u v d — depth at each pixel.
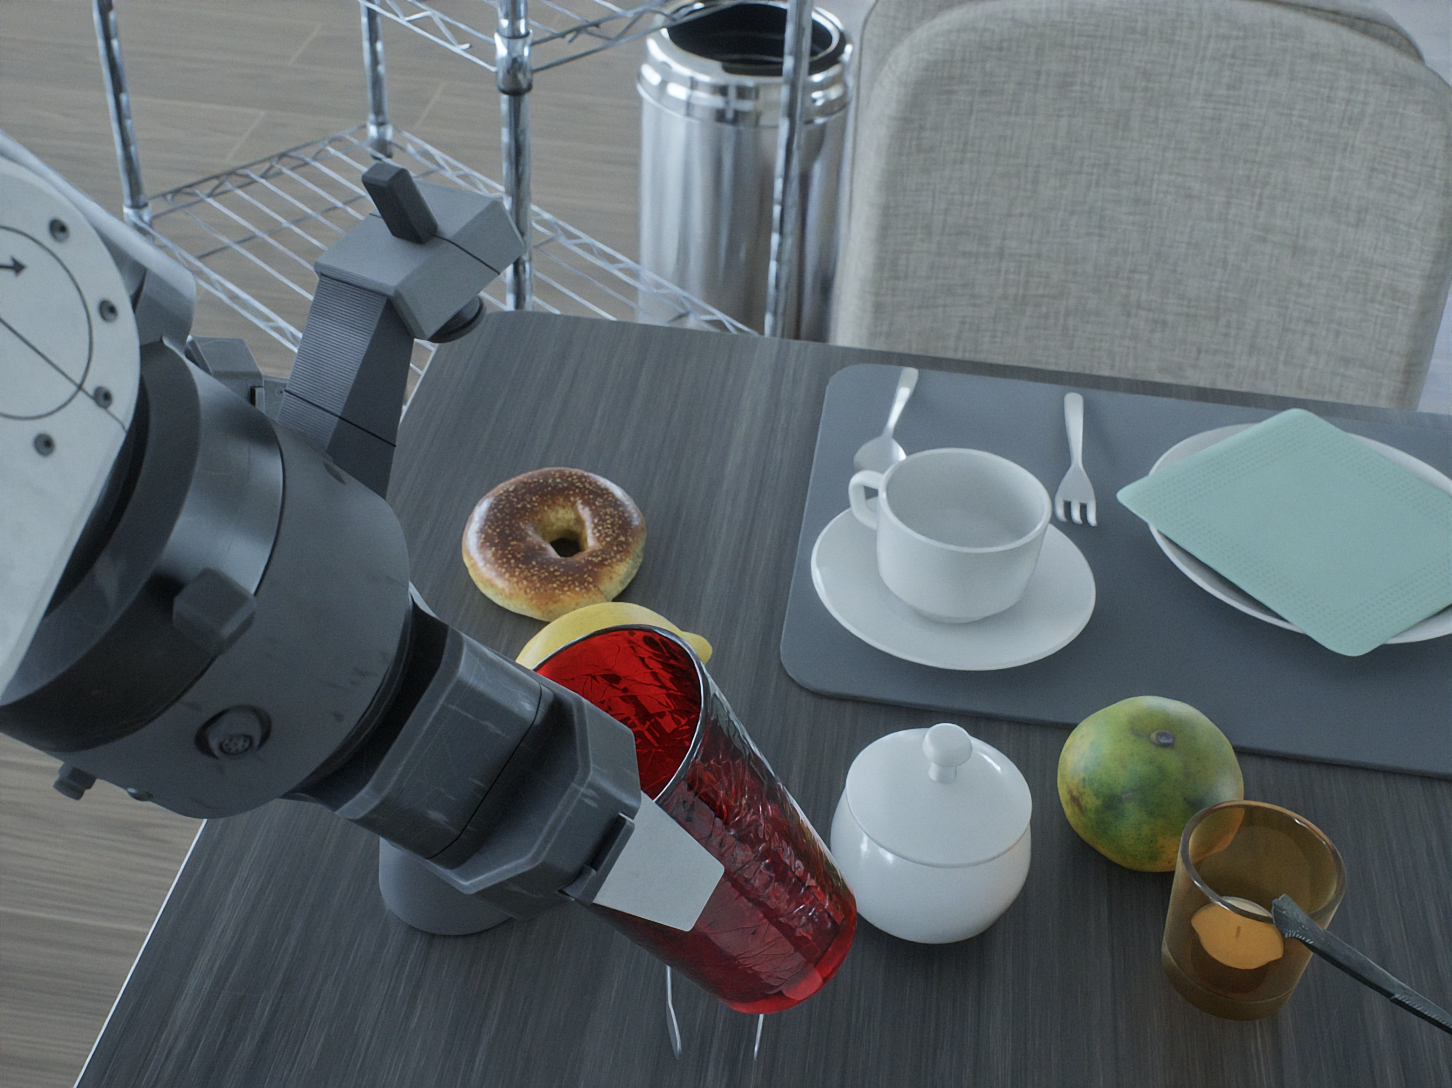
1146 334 1.428
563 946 0.770
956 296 1.425
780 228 1.486
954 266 1.416
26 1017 1.620
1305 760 0.878
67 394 0.324
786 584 0.964
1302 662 0.928
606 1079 0.719
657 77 2.056
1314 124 1.343
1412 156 1.326
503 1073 0.719
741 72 2.003
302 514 0.389
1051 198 1.398
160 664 0.367
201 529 0.365
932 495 0.958
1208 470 1.020
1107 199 1.396
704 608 0.945
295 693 0.390
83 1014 1.626
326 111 3.054
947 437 1.070
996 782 0.759
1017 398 1.106
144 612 0.359
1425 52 3.466
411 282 0.414
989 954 0.777
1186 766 0.785
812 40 2.181
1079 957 0.778
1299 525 0.984
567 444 1.053
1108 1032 0.748
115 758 0.385
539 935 0.774
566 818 0.435
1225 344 1.417
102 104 3.035
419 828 0.428
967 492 0.957
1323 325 1.388
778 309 1.532
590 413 1.079
